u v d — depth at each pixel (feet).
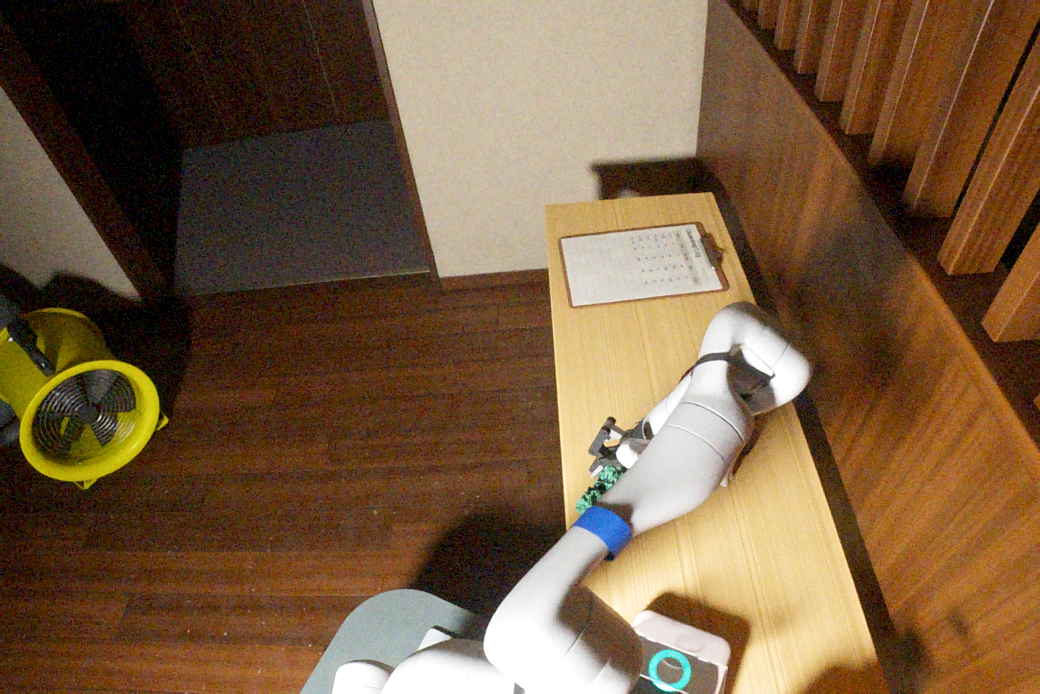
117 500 5.562
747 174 4.342
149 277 7.119
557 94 5.400
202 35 8.945
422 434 5.774
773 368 1.803
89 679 4.423
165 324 7.222
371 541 5.082
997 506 1.892
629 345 3.814
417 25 4.929
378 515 5.243
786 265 3.757
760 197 4.117
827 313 3.207
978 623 2.000
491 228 6.468
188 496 5.532
